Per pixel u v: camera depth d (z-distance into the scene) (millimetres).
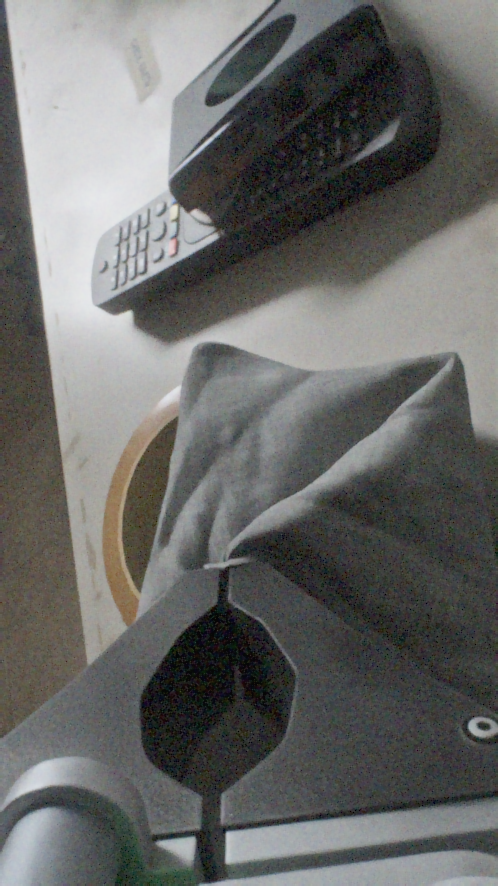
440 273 211
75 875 51
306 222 253
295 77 224
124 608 204
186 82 353
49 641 1533
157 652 104
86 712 89
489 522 179
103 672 100
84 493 318
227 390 183
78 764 61
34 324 1914
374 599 142
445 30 236
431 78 216
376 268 229
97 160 402
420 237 220
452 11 236
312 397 171
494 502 180
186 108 289
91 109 428
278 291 261
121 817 59
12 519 1801
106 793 59
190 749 110
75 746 82
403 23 251
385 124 216
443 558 146
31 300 1874
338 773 70
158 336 309
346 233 244
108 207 377
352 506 140
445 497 148
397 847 60
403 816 63
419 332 211
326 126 235
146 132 369
